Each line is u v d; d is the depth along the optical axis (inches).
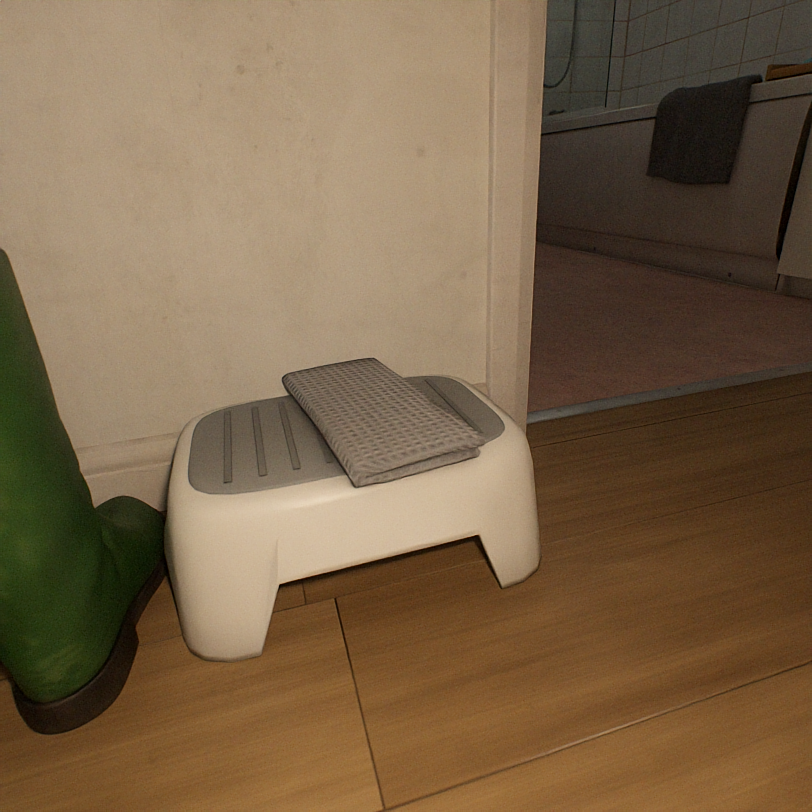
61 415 23.06
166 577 21.15
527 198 24.65
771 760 13.60
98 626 15.65
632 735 14.38
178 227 21.53
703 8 89.68
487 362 27.78
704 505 23.60
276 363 24.84
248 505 15.93
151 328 22.72
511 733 14.61
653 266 74.49
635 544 21.45
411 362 26.77
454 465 17.52
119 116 19.58
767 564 20.02
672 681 15.79
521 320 27.03
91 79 18.95
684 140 63.26
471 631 17.88
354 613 18.89
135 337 22.68
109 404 23.45
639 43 104.42
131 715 15.71
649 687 15.65
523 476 18.76
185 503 16.19
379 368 23.90
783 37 77.88
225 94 20.23
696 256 66.98
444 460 16.82
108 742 14.99
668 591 19.05
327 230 23.19
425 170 23.36
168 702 16.04
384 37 20.97
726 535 21.66
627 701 15.28
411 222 24.07
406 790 13.41
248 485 16.61
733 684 15.59
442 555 21.47
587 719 14.86
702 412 32.04
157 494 25.10
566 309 55.95
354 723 15.11
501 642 17.40
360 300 24.80
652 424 30.95
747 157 56.36
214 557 16.06
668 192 67.55
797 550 20.63
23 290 20.86
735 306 53.47
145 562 19.89
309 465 17.55
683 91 63.32
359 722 15.13
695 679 15.81
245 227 22.22
